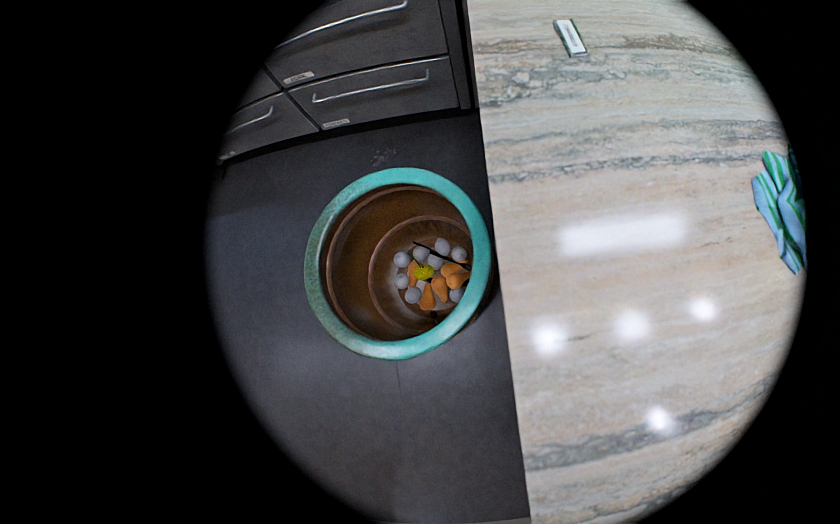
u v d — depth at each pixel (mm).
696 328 353
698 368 341
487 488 978
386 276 1064
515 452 1014
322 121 1133
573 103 436
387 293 1043
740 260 376
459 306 645
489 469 997
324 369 1079
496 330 1126
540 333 352
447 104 1187
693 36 490
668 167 410
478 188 1273
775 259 377
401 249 1111
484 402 1060
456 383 1076
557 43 469
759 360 341
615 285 367
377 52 867
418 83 1043
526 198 396
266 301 1141
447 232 1114
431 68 982
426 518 939
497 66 454
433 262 1092
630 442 320
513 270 371
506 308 359
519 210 392
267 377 1060
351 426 1026
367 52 858
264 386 1049
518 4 496
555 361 344
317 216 1238
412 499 960
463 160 1307
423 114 1303
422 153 1315
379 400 1055
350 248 867
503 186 400
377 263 1016
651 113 434
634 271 372
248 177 1291
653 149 417
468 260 1158
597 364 343
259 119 953
